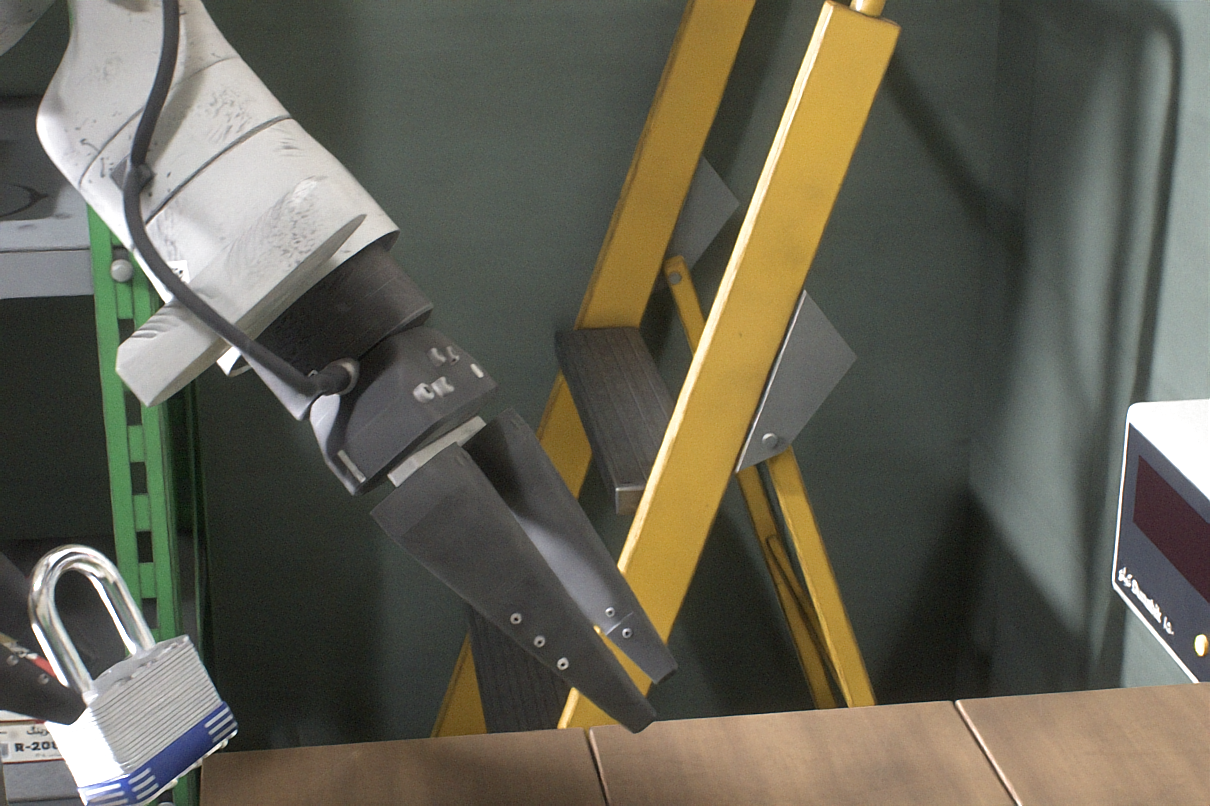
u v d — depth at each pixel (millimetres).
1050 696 971
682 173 1849
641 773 908
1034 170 1831
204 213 689
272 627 2008
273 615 2003
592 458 1995
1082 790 895
